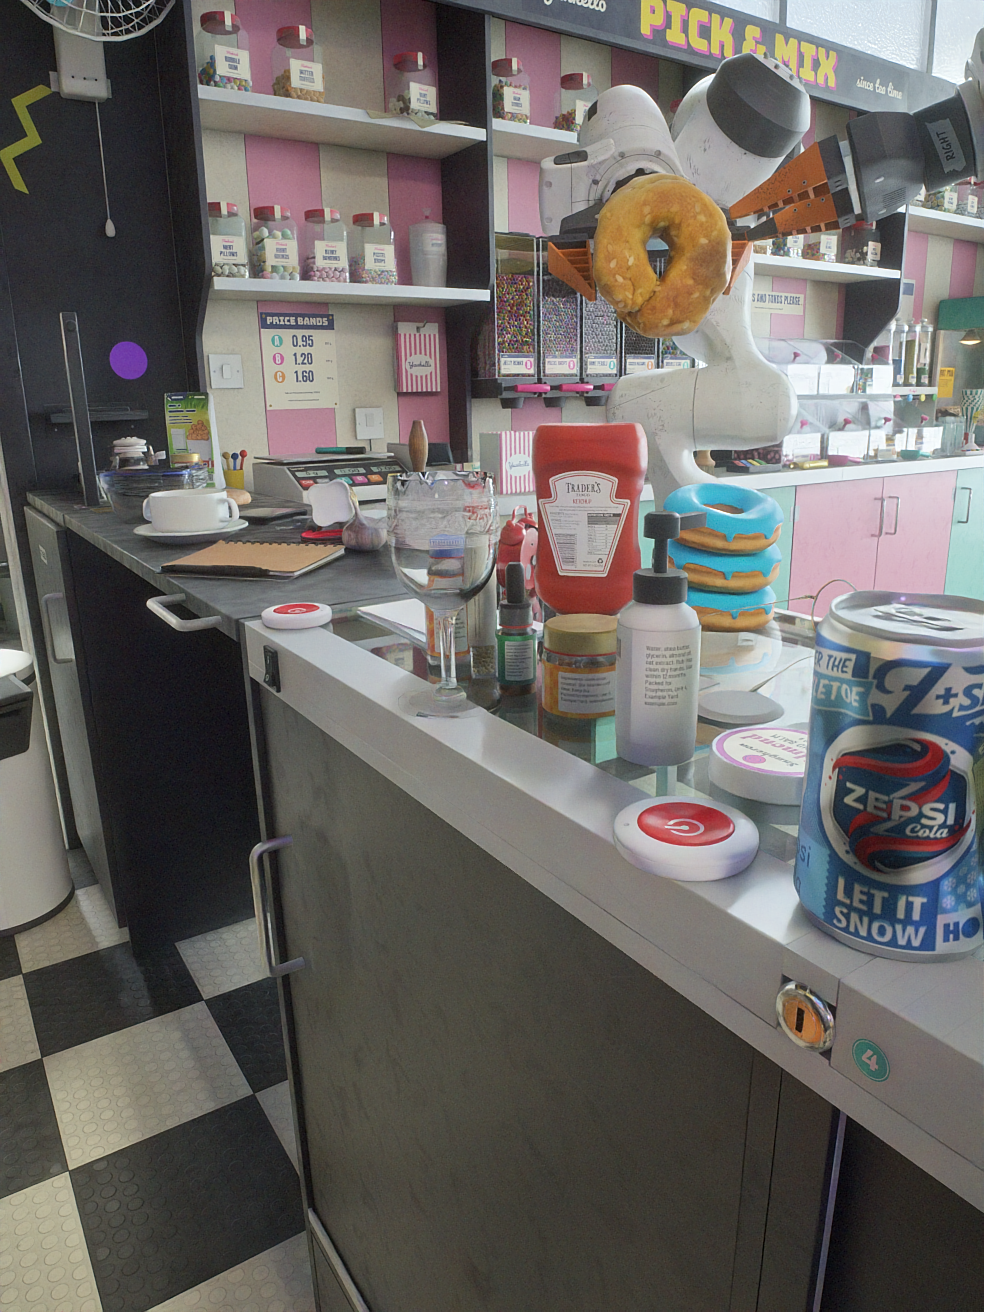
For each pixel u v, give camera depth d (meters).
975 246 3.959
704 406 1.160
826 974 0.290
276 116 2.061
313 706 0.661
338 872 0.697
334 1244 0.915
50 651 1.704
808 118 0.797
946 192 3.504
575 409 2.934
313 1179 0.939
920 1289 0.305
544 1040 0.468
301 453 2.293
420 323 2.519
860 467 2.897
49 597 1.681
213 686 1.852
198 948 1.912
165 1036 1.642
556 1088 0.466
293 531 1.317
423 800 0.527
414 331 2.515
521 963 0.475
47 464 2.127
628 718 0.456
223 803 1.921
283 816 0.796
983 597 3.595
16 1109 1.466
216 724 1.874
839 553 2.997
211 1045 1.617
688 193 0.637
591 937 0.415
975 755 0.270
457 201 2.450
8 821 1.919
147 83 2.058
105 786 1.777
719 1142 0.360
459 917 0.529
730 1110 0.352
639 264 0.654
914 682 0.265
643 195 0.638
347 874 0.680
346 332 2.450
